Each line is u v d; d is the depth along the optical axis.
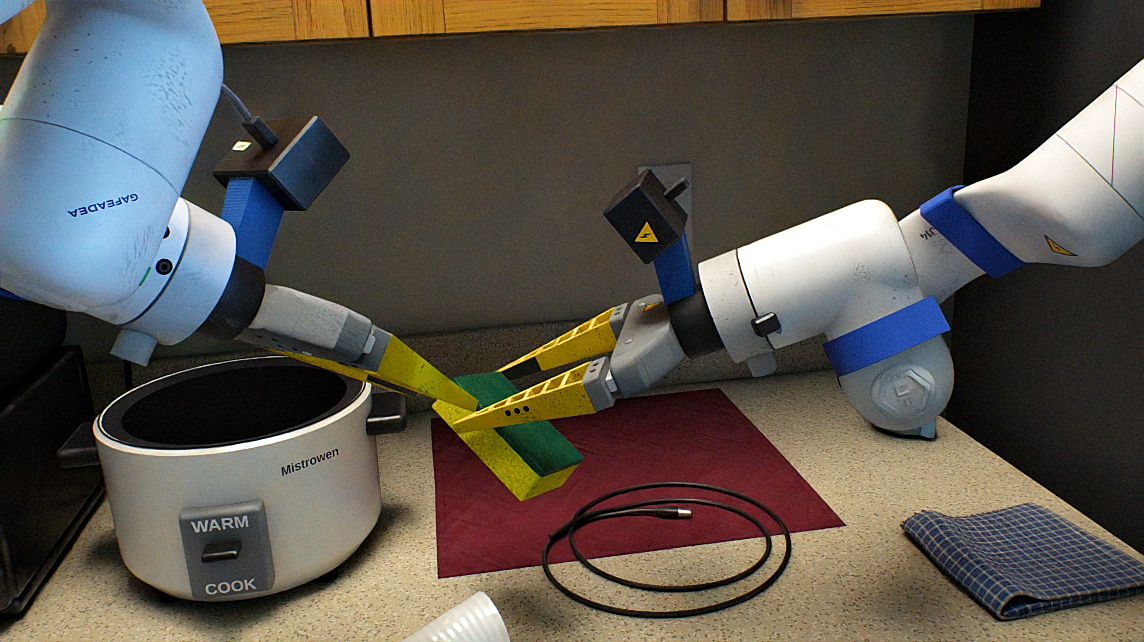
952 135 1.250
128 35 0.386
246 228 0.527
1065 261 0.616
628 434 1.109
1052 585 0.753
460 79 1.125
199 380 0.921
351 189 1.139
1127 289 0.884
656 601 0.780
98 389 1.133
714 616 0.756
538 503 0.953
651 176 0.662
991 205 0.627
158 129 0.391
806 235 0.622
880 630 0.729
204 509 0.746
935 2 0.864
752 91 1.189
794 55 1.185
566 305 1.224
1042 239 0.604
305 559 0.793
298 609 0.792
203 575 0.754
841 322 0.620
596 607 0.772
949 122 1.244
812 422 1.121
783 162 1.221
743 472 1.000
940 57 1.218
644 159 1.189
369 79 1.108
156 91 0.390
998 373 1.098
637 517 0.916
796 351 1.275
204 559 0.727
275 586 0.792
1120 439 0.911
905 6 0.860
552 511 0.936
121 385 1.136
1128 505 0.908
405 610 0.784
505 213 1.178
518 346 1.207
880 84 1.214
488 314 1.210
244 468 0.748
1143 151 0.550
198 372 0.927
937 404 0.625
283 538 0.777
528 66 1.134
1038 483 1.043
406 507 0.960
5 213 0.357
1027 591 0.733
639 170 1.186
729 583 0.801
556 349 0.743
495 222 1.179
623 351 0.626
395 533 0.909
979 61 1.080
